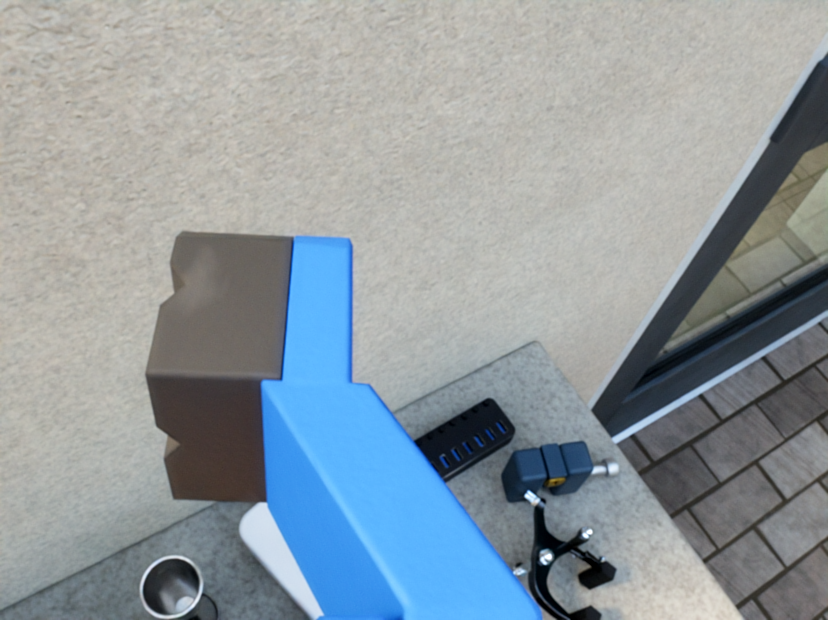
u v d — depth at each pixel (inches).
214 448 2.44
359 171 18.07
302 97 15.26
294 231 18.54
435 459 29.86
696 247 36.72
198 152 14.94
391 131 17.55
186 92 13.67
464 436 30.48
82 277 15.91
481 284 26.66
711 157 28.77
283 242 2.56
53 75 12.01
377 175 18.56
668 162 27.05
